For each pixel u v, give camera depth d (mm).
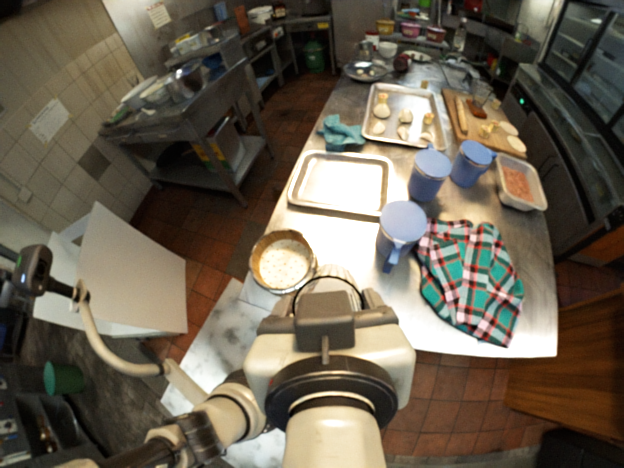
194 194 1741
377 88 761
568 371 364
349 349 100
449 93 687
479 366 839
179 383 331
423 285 370
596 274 813
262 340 114
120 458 65
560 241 889
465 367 860
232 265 1358
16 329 988
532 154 1281
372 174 537
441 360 912
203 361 478
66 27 435
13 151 436
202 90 860
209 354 488
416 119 640
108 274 698
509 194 385
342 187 527
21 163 513
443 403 783
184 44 868
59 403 638
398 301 378
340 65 2378
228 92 1049
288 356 99
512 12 1580
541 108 1078
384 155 568
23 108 418
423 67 880
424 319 353
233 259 1379
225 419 239
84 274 558
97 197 1212
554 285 312
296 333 100
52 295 590
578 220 727
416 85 771
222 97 1018
